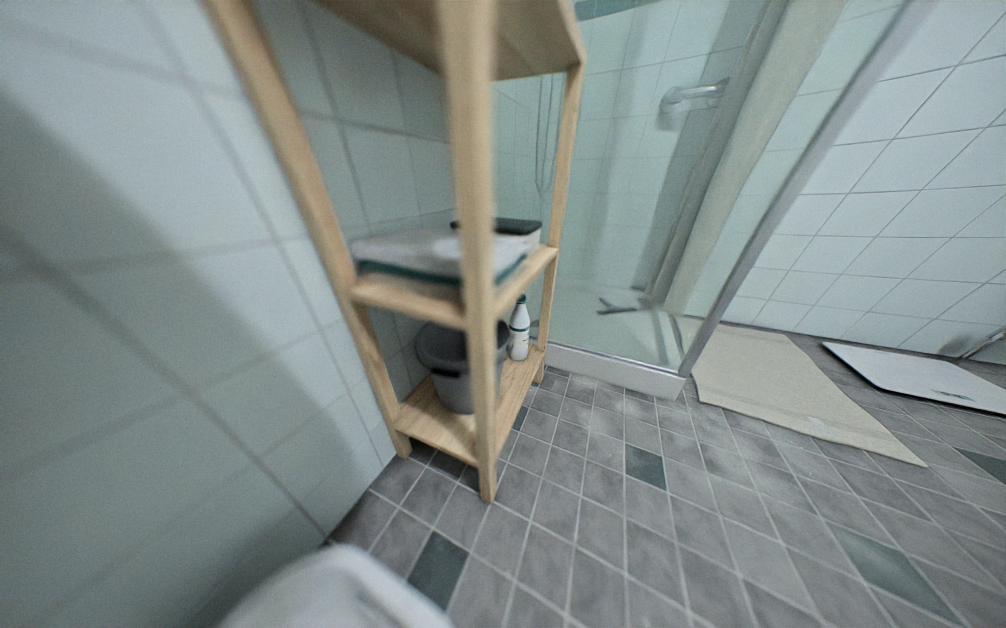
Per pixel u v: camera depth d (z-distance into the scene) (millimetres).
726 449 730
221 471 354
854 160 966
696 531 566
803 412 846
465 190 244
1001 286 1008
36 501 254
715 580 506
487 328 330
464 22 185
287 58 325
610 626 452
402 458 687
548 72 513
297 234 366
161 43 254
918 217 984
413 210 556
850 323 1180
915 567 555
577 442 733
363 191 441
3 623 265
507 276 410
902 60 863
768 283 1212
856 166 971
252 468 385
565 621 455
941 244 998
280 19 316
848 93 463
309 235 381
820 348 1160
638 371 867
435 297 388
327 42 359
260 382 366
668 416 819
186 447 319
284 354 385
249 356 348
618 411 831
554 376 968
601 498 611
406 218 545
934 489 681
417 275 394
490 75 214
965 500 668
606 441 738
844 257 1086
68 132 226
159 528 321
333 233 376
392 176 489
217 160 288
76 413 255
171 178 266
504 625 450
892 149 934
